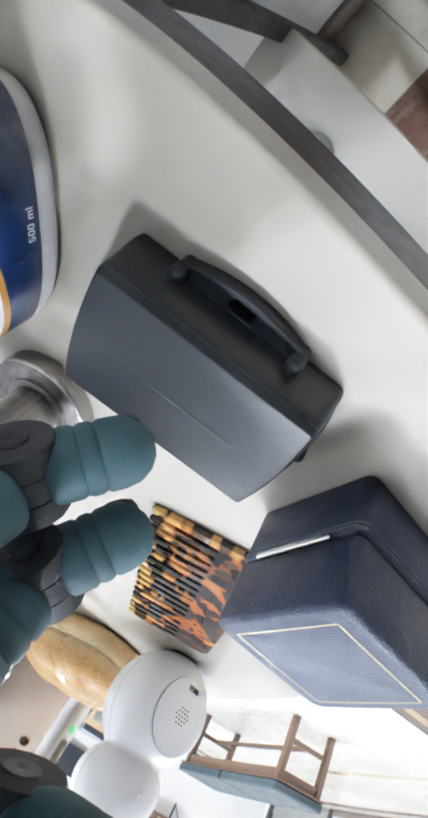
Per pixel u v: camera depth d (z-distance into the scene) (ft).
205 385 0.383
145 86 0.320
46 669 1.103
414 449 0.432
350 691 0.442
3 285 0.388
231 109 0.325
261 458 0.411
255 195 0.344
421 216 1.548
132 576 0.882
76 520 0.272
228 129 0.320
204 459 0.445
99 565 0.254
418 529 0.480
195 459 0.450
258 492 0.566
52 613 0.250
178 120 0.328
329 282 0.364
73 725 1.348
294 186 0.329
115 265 0.362
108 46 0.308
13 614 0.221
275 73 1.433
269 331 0.392
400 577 0.418
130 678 0.933
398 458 0.446
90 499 0.754
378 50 2.060
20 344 0.573
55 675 1.097
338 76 1.368
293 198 0.334
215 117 0.317
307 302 0.383
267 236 0.361
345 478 0.492
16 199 0.358
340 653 0.397
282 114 0.588
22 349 0.578
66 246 0.446
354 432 0.448
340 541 0.414
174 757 0.885
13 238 0.374
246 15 1.044
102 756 0.821
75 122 0.359
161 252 0.395
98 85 0.331
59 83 0.340
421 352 0.369
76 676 1.071
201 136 0.330
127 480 0.251
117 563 0.260
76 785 0.783
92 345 0.408
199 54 0.518
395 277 0.352
